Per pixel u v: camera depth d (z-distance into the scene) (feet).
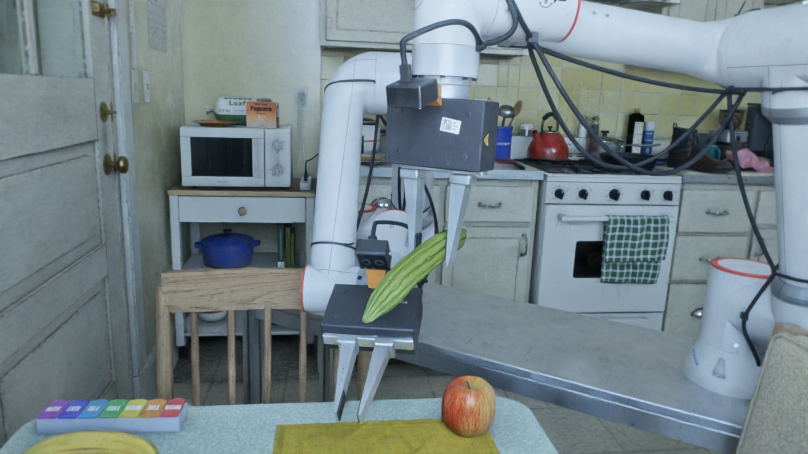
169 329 3.466
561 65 9.684
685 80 10.022
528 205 8.080
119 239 6.291
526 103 9.747
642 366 3.561
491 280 8.250
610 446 6.816
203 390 7.731
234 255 8.579
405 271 2.210
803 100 2.446
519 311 4.407
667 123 10.148
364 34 8.170
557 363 3.560
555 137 9.014
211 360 8.590
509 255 8.204
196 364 3.529
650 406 3.135
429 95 2.005
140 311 6.760
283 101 9.240
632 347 3.833
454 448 2.516
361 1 8.071
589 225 8.093
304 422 2.676
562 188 7.967
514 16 2.099
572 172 8.448
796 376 2.405
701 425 3.037
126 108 6.225
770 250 8.733
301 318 3.598
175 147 8.536
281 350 9.008
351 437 2.565
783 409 2.443
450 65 2.110
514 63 9.577
